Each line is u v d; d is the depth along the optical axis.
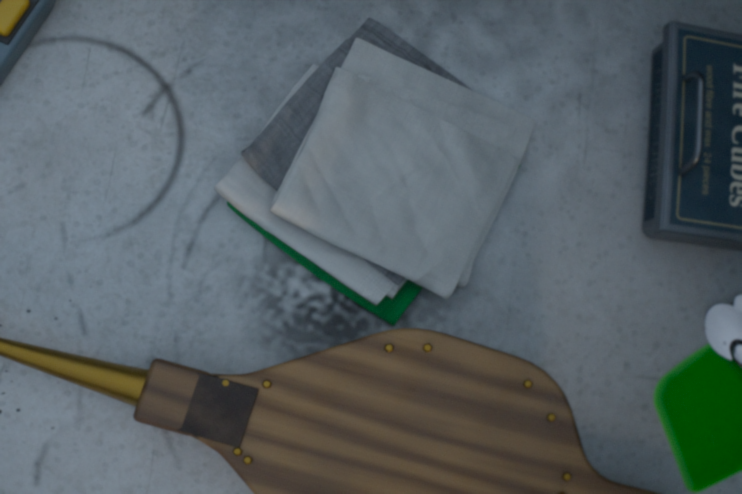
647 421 0.649
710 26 0.715
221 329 0.665
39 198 0.685
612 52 0.710
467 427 0.590
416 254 0.655
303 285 0.672
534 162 0.691
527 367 0.594
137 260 0.676
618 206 0.684
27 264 0.675
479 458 0.583
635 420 0.650
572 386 0.656
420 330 0.612
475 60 0.708
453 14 0.716
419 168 0.671
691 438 0.644
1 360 0.661
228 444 0.610
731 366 0.655
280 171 0.667
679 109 0.652
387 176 0.670
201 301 0.670
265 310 0.668
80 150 0.693
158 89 0.703
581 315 0.667
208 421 0.616
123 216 0.683
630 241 0.678
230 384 0.620
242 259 0.676
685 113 0.652
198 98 0.701
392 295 0.658
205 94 0.702
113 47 0.710
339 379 0.612
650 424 0.649
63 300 0.670
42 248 0.678
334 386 0.611
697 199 0.638
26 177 0.689
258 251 0.677
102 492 0.641
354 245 0.652
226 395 0.619
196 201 0.685
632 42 0.712
